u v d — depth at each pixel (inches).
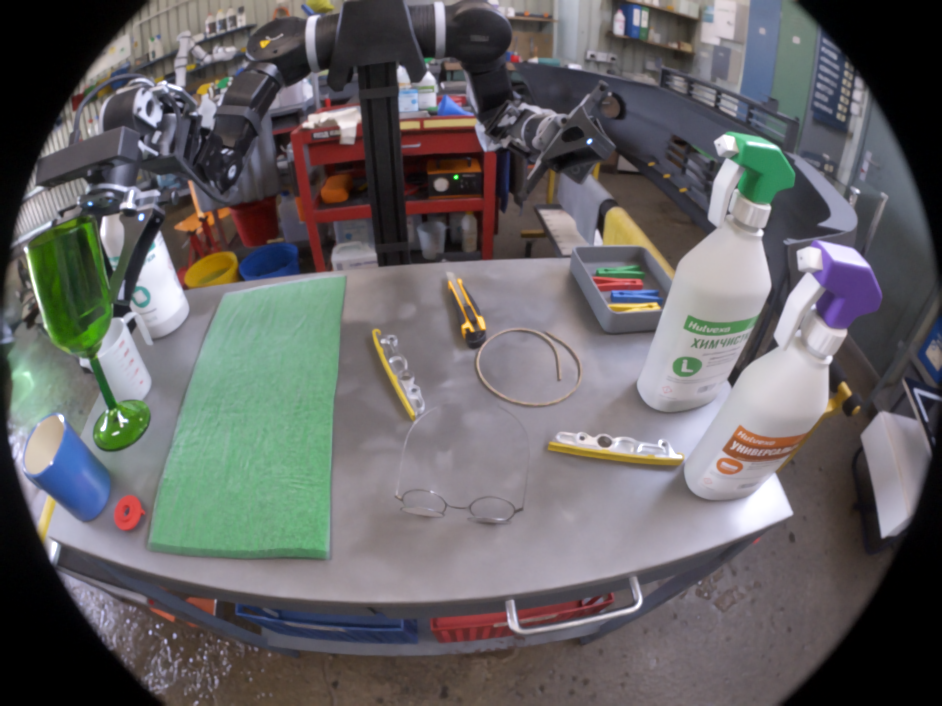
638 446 14.28
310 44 18.16
